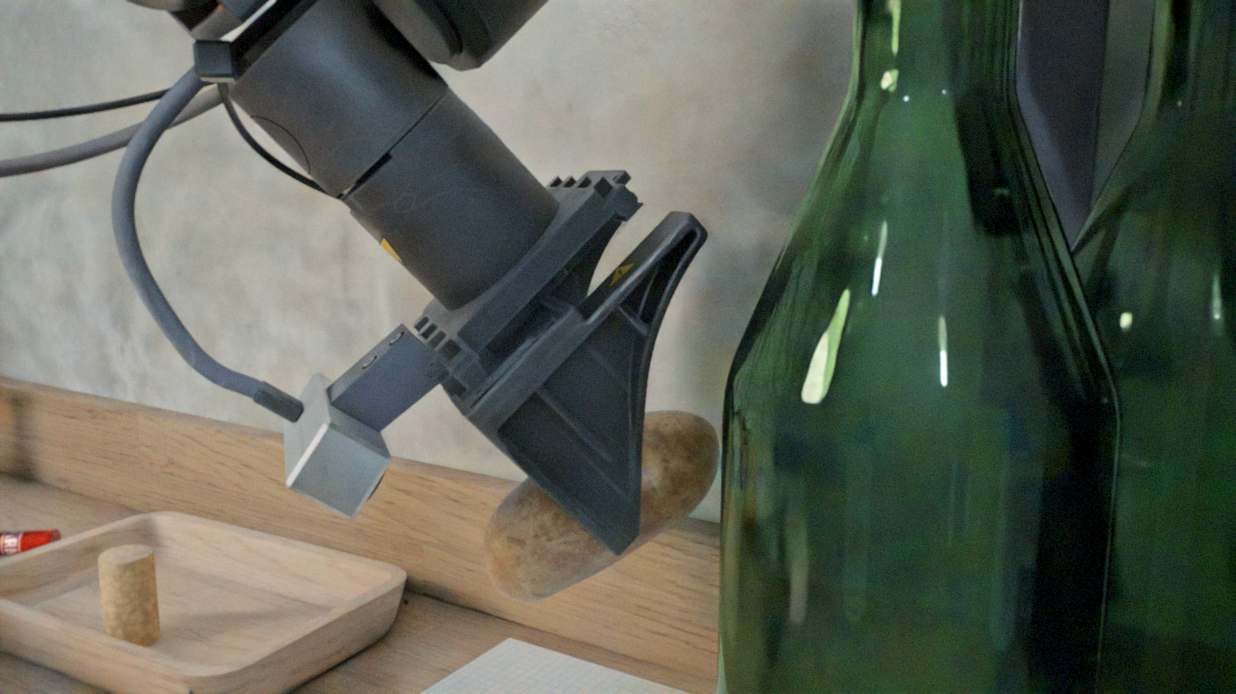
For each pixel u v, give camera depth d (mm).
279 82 328
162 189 691
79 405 721
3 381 781
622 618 495
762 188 460
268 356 648
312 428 343
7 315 807
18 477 780
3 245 801
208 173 661
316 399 370
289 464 342
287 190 626
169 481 677
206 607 535
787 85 447
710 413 479
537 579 398
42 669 488
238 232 646
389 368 365
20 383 774
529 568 395
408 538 565
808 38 440
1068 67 367
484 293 357
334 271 615
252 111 341
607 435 365
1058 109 370
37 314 782
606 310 337
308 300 622
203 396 690
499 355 362
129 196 347
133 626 486
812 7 437
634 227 493
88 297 753
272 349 645
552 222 363
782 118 452
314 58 327
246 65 341
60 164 418
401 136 338
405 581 532
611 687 468
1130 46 377
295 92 330
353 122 334
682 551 470
